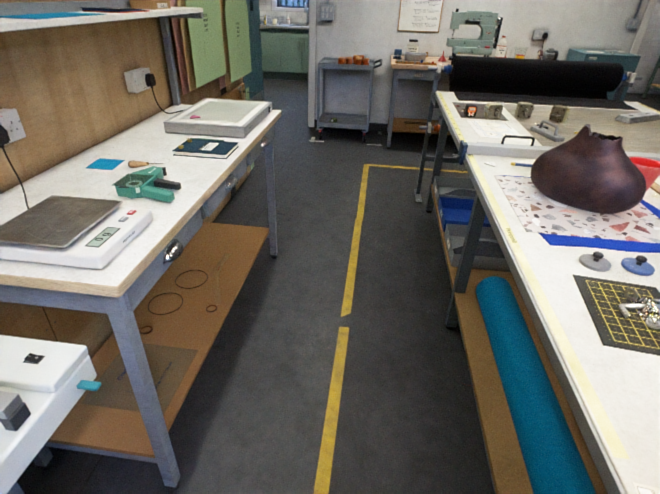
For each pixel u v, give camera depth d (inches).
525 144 72.90
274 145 176.78
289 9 299.29
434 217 123.46
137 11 58.53
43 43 53.07
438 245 109.71
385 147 178.41
